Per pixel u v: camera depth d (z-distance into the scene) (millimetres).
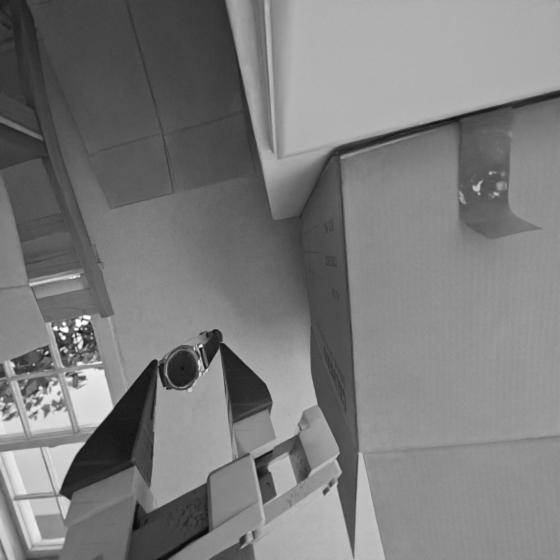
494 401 210
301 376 718
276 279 675
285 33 72
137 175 635
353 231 202
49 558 1055
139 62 538
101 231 694
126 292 719
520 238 186
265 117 132
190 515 80
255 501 76
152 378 119
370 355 217
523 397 207
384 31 78
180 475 816
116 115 581
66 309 680
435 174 185
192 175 632
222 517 72
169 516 79
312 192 328
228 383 118
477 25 83
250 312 698
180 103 567
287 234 651
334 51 82
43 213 699
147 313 725
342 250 211
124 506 76
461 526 220
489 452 217
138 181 641
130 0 495
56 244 712
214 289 695
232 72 540
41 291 804
